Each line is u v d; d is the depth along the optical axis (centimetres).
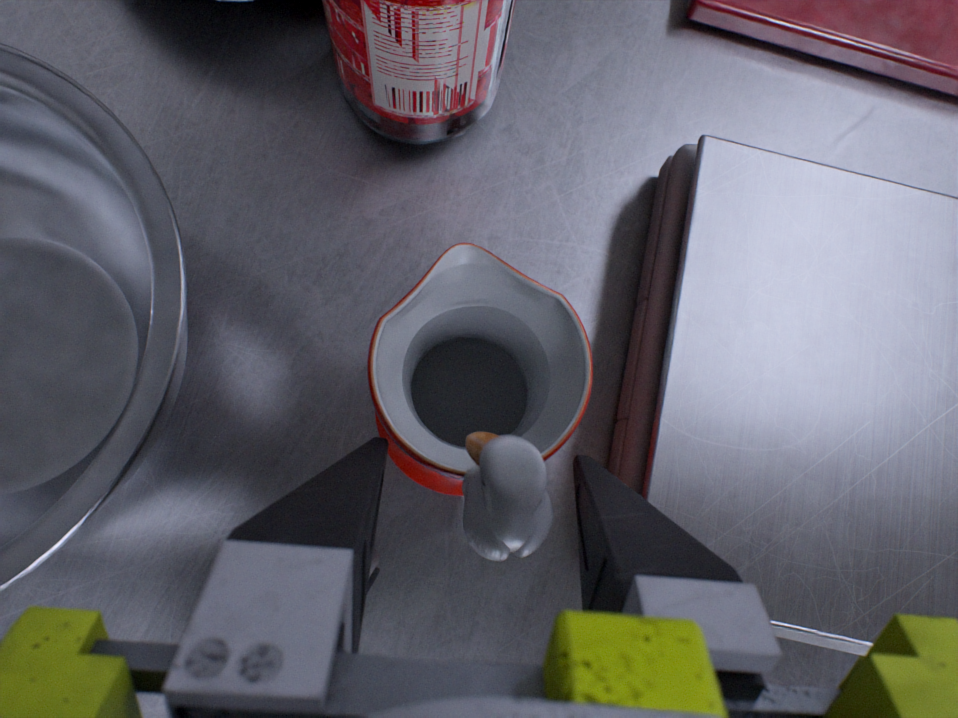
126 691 11.4
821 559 23.0
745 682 11.9
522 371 24.2
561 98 30.8
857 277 25.5
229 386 26.6
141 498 25.4
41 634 11.3
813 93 32.0
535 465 15.2
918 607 22.9
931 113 32.4
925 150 31.9
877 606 22.8
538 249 29.1
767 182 26.0
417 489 26.4
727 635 11.6
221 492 25.7
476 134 30.0
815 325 24.9
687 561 14.3
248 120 29.2
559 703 9.1
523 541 16.8
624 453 25.0
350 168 29.1
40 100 21.1
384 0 20.6
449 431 26.6
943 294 25.6
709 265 25.0
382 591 25.5
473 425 26.7
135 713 11.8
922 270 25.8
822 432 24.0
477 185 29.5
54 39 29.2
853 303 25.2
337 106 29.7
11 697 10.5
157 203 20.5
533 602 25.9
